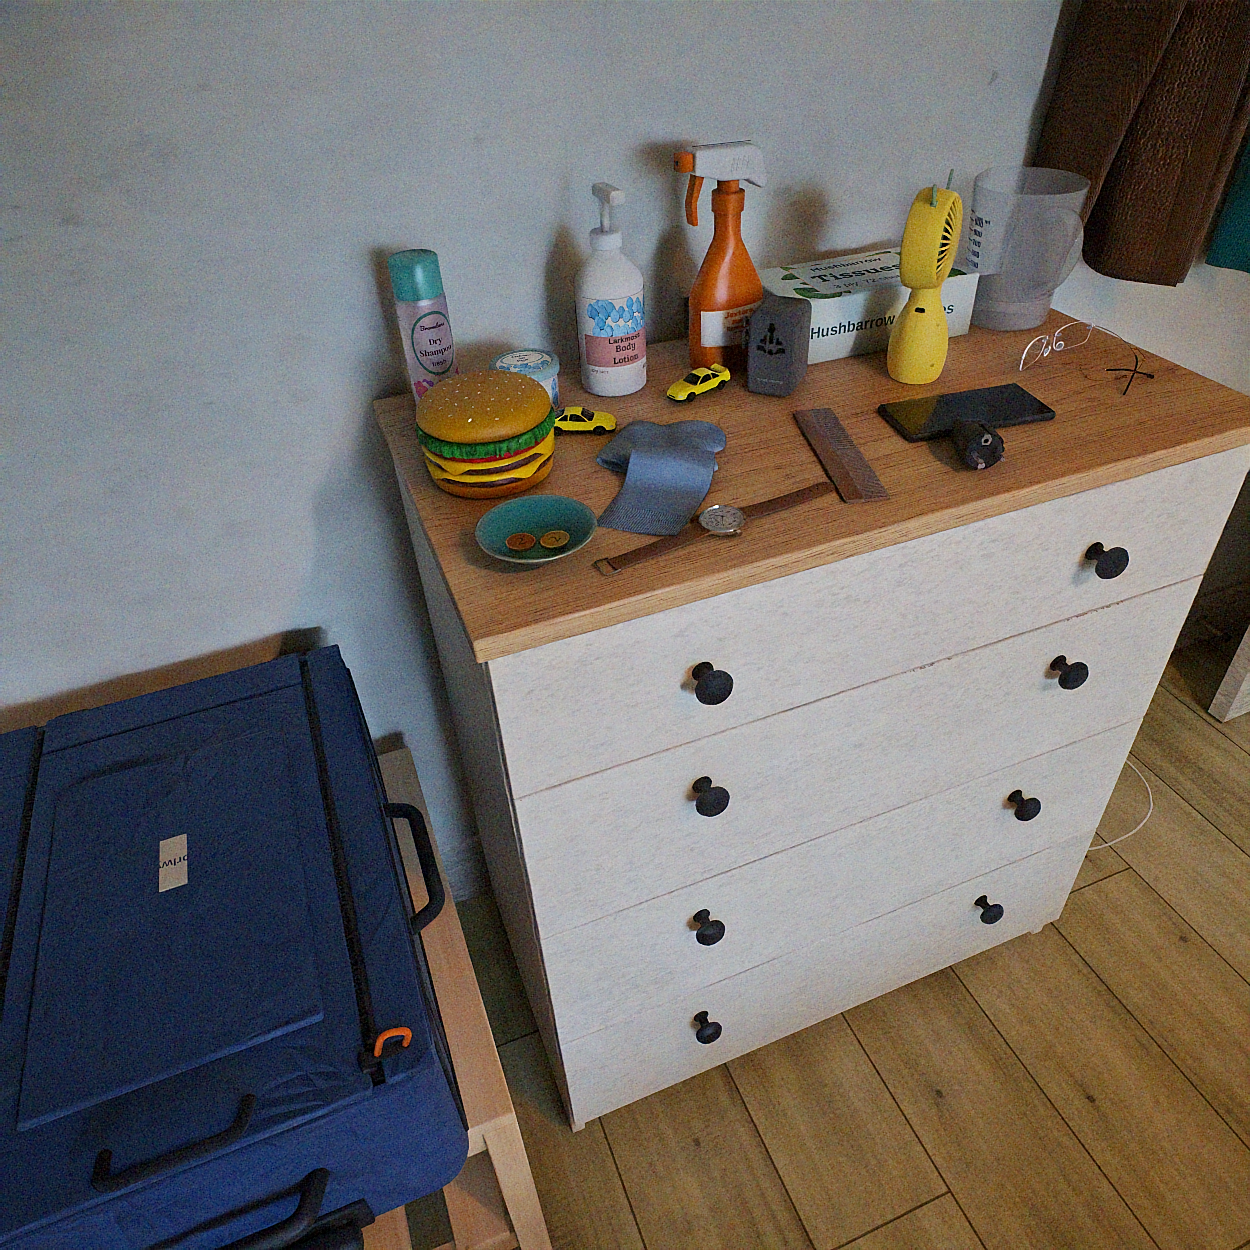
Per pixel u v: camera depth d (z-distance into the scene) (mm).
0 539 959
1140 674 1071
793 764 919
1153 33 975
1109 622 984
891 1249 1130
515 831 852
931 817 1081
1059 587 914
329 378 989
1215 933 1437
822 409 922
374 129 872
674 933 1018
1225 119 1017
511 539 753
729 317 965
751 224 1067
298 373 974
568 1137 1249
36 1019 730
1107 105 1034
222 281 898
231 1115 672
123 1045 709
